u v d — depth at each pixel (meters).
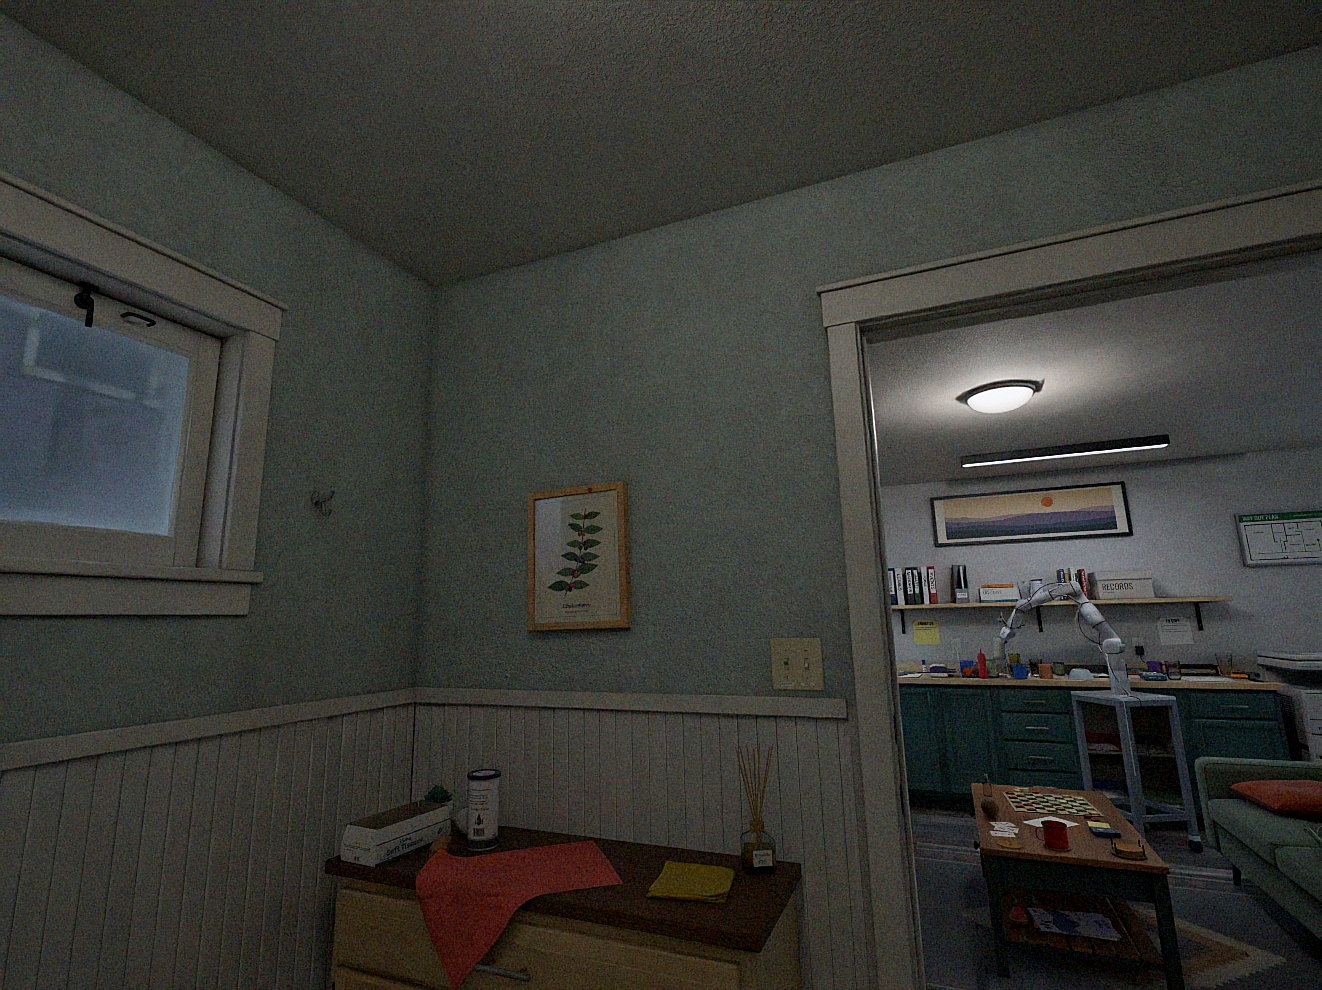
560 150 1.551
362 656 1.766
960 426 3.903
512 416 1.958
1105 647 4.097
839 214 1.649
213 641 1.412
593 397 1.853
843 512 1.504
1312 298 2.375
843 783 1.424
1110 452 4.621
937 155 1.574
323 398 1.732
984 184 1.519
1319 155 1.272
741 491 1.629
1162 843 3.873
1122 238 1.368
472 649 1.873
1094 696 4.019
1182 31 1.266
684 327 1.773
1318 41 1.295
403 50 1.272
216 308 1.470
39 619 1.144
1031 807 3.066
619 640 1.694
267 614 1.530
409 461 1.997
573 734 1.702
